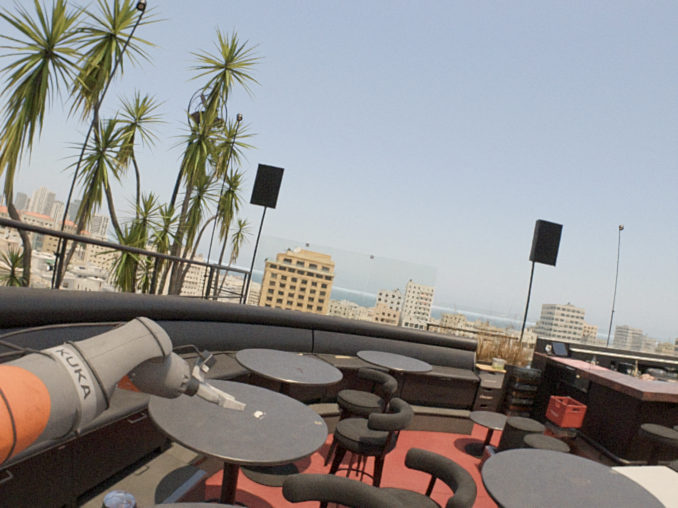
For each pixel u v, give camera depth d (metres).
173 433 0.963
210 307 2.898
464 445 3.312
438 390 3.939
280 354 2.606
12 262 1.834
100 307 1.726
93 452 1.117
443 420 3.700
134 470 1.443
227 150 4.807
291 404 1.563
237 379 2.573
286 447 1.097
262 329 3.462
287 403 1.565
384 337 4.423
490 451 2.661
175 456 1.743
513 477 1.016
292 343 3.701
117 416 1.256
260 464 0.954
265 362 2.256
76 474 1.000
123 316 1.963
